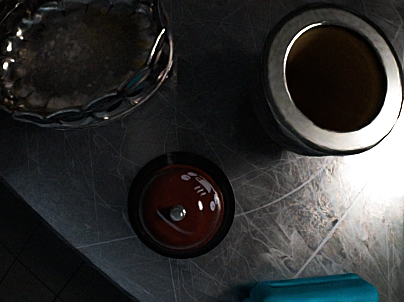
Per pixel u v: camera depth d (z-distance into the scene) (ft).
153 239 0.903
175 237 0.855
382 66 0.673
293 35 0.670
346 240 1.003
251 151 1.006
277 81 0.667
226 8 1.015
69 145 1.001
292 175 1.005
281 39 0.670
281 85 0.667
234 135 1.006
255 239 1.000
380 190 1.007
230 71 1.010
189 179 0.872
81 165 1.001
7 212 4.051
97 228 0.997
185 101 1.007
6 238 4.043
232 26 1.014
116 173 1.001
